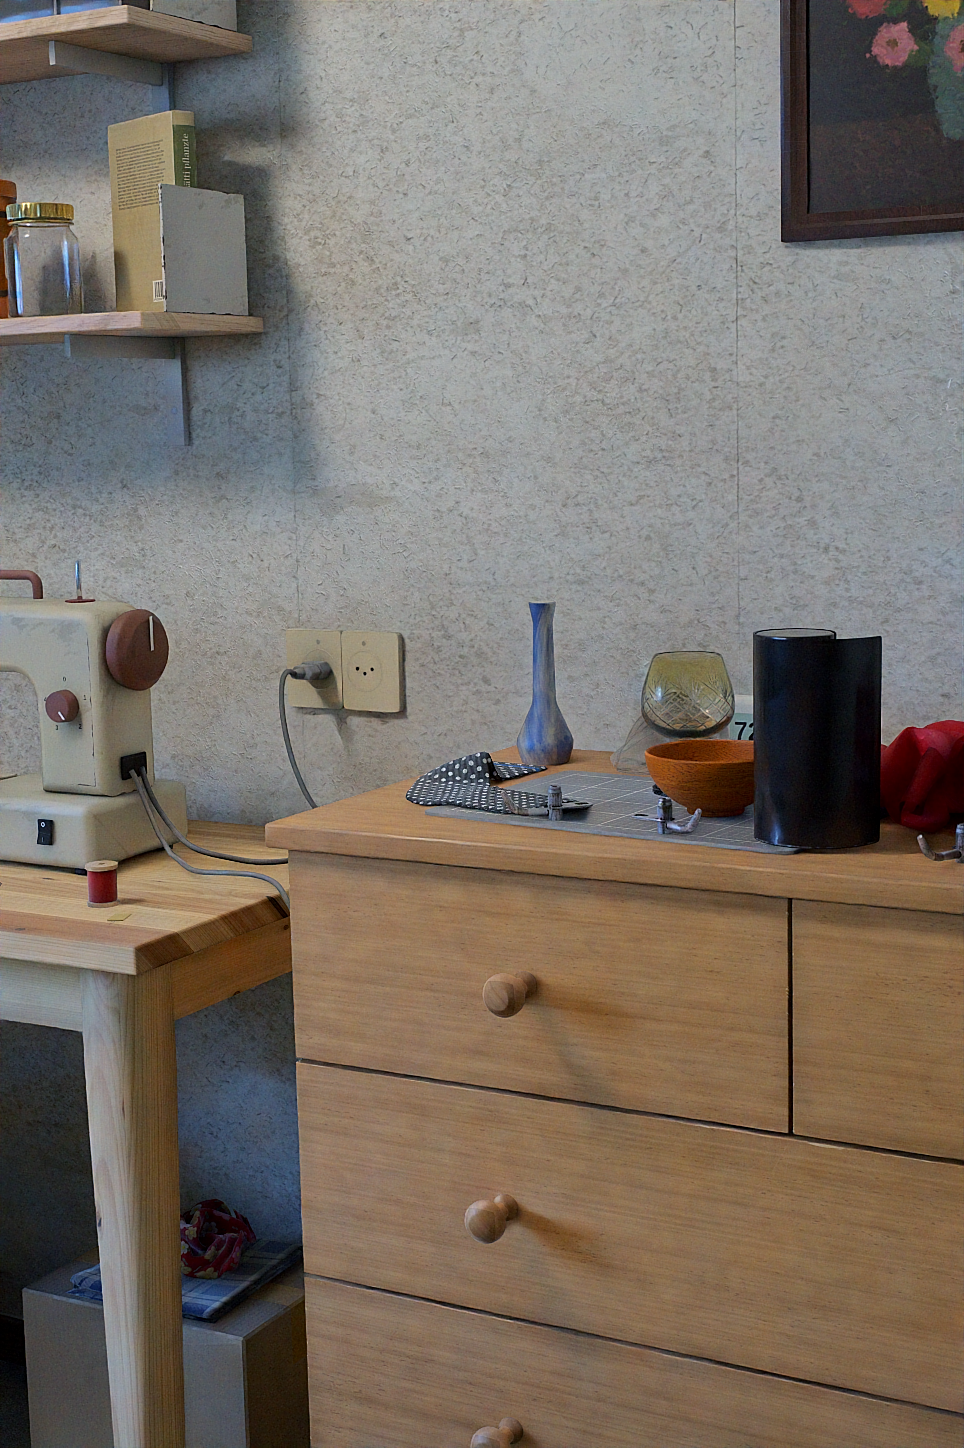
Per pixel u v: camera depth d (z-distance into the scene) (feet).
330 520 7.542
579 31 6.807
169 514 7.893
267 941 6.925
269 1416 7.274
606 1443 5.690
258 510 7.691
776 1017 5.265
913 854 5.306
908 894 5.014
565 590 7.114
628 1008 5.470
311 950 5.948
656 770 5.759
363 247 7.318
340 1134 5.987
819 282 6.528
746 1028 5.310
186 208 7.130
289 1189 8.059
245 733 7.861
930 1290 5.163
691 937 5.351
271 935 6.944
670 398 6.828
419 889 5.739
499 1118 5.714
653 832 5.606
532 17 6.882
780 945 5.232
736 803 5.733
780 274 6.587
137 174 7.354
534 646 6.796
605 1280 5.619
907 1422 5.242
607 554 7.018
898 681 6.581
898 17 6.269
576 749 7.095
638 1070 5.481
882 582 6.562
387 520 7.424
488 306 7.109
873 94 6.338
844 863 5.221
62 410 8.077
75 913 6.445
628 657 7.033
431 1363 5.941
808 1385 5.366
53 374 8.074
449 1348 5.903
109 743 7.031
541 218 6.966
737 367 6.700
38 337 7.441
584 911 5.494
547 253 6.973
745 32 6.534
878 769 5.357
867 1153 5.195
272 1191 8.101
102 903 6.513
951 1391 5.172
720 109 6.609
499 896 5.616
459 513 7.276
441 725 7.432
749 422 6.706
